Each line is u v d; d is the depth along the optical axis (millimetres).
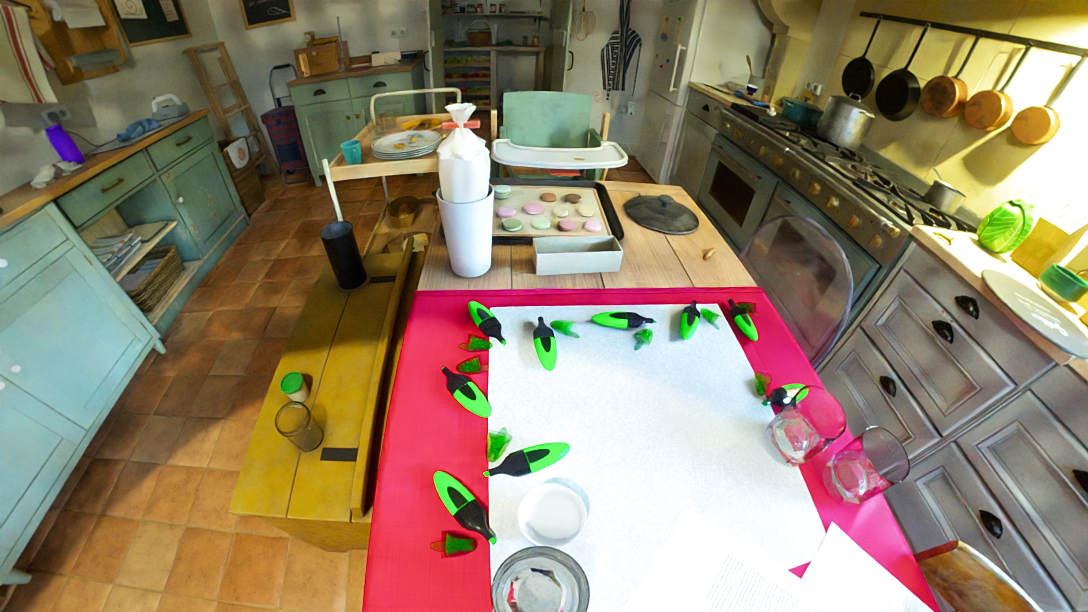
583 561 358
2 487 564
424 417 479
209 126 1644
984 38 807
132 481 891
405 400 495
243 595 747
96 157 1043
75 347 860
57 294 796
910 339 889
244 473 627
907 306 887
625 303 672
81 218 923
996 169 882
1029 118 706
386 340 855
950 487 742
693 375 557
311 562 864
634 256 785
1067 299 581
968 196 1009
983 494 635
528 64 3954
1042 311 542
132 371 1114
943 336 752
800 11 1561
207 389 1232
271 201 2444
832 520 384
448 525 379
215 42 1851
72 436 807
